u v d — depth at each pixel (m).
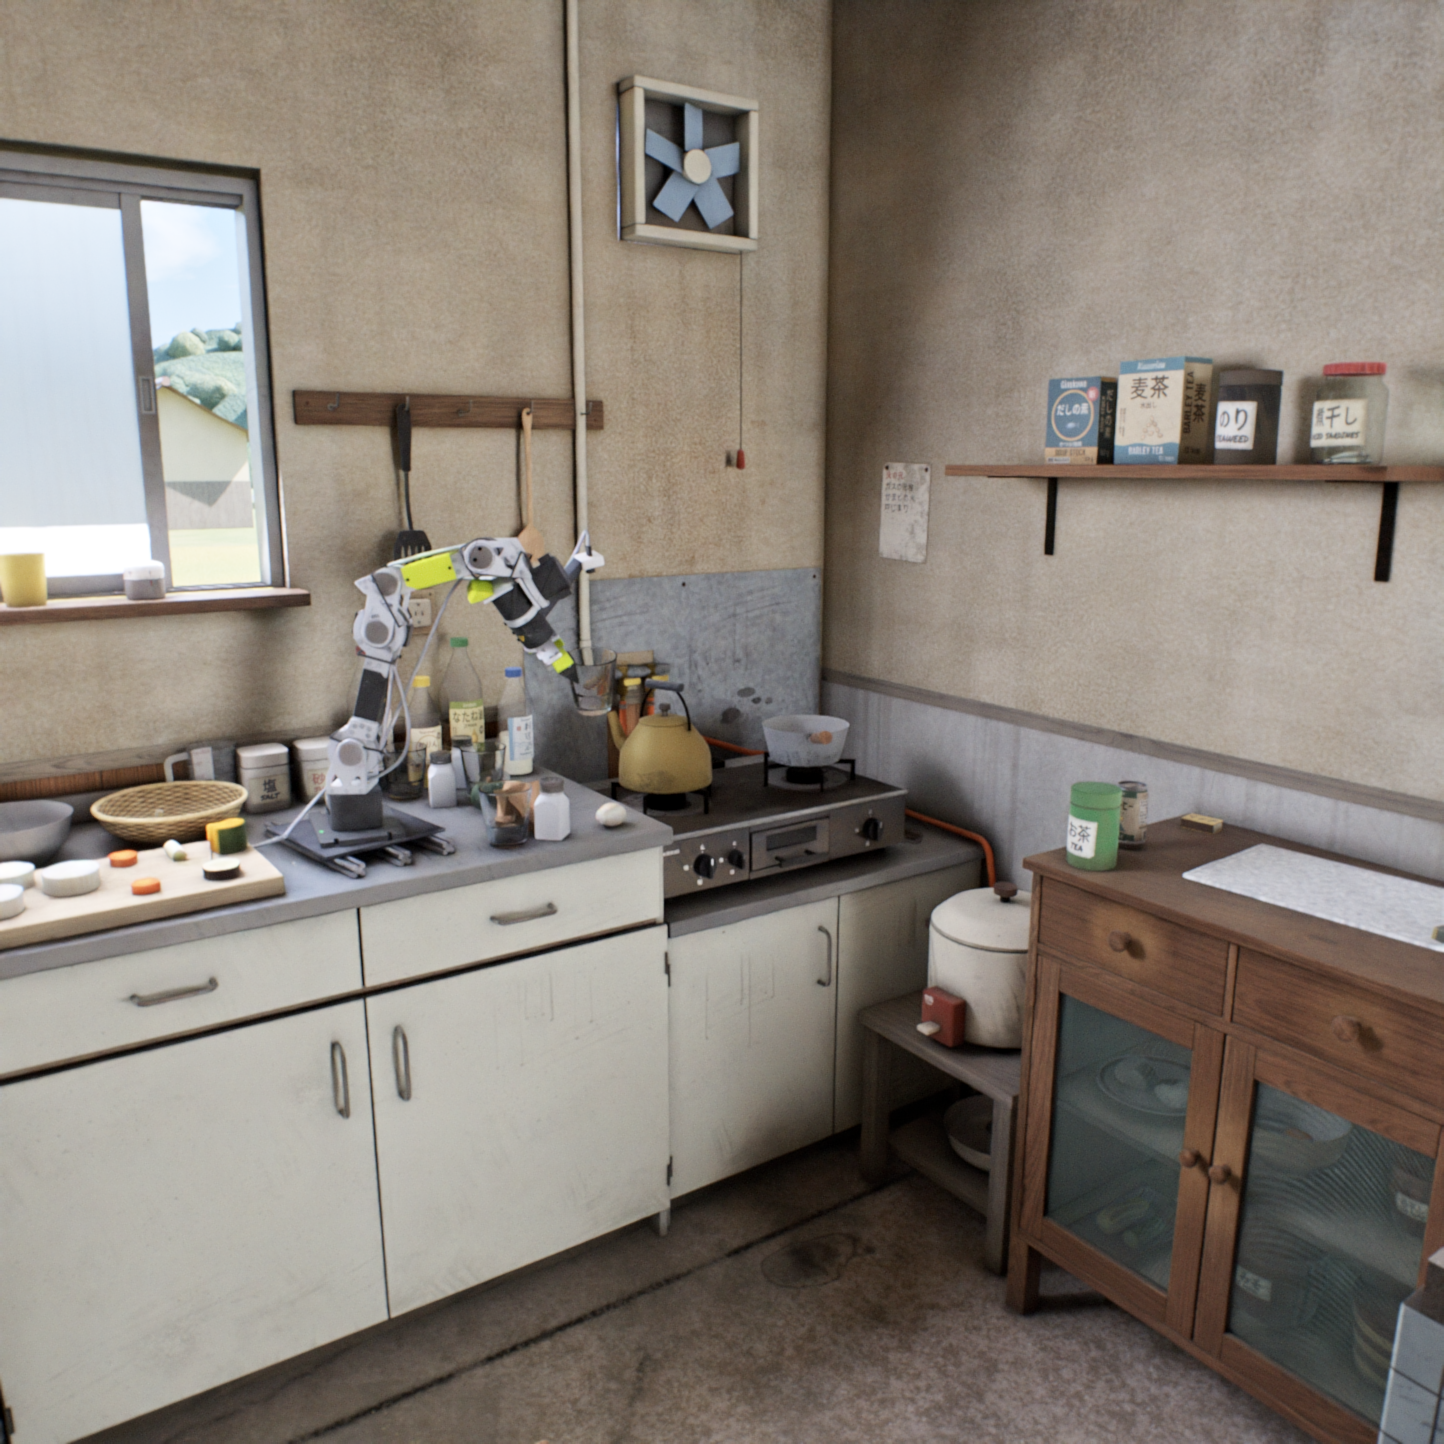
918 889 2.399
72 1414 1.593
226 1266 1.685
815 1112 2.341
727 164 2.444
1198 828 1.958
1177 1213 1.672
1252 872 1.742
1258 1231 1.575
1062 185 2.134
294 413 2.090
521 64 2.211
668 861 2.084
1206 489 1.969
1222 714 1.994
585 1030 1.971
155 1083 1.585
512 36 2.192
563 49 2.252
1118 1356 1.863
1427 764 1.721
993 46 2.225
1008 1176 2.017
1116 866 1.784
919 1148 2.315
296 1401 1.766
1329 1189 1.482
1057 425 2.082
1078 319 2.142
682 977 2.093
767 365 2.643
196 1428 1.711
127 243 1.929
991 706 2.431
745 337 2.598
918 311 2.473
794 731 2.519
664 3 2.353
